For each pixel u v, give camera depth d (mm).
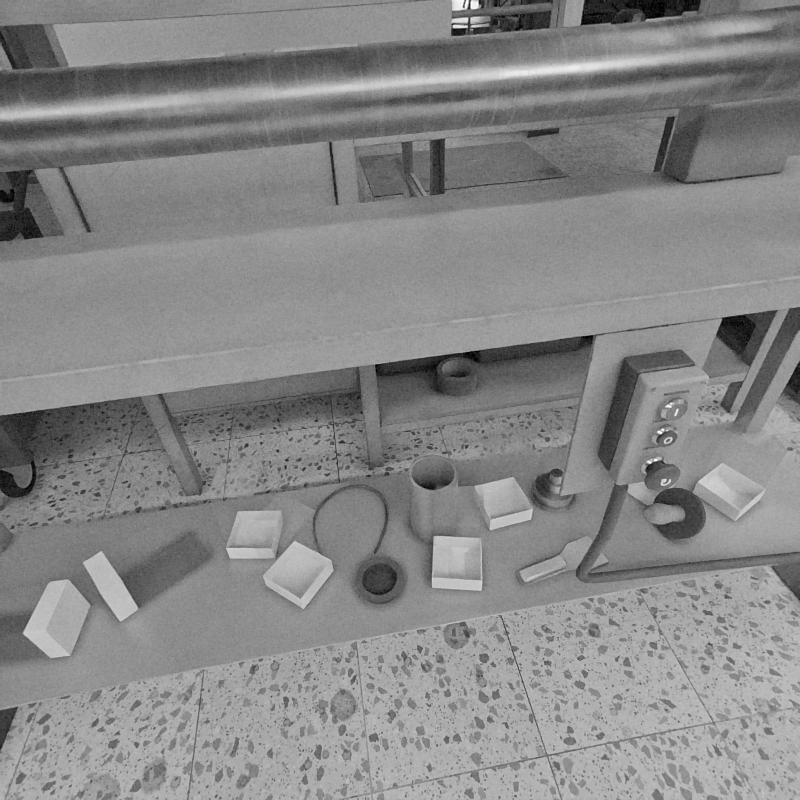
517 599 908
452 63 451
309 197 965
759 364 1416
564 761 895
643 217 674
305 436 1537
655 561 950
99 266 643
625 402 578
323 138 479
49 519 1349
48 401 491
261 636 880
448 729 940
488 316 511
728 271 556
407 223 696
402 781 885
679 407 542
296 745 933
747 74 490
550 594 912
